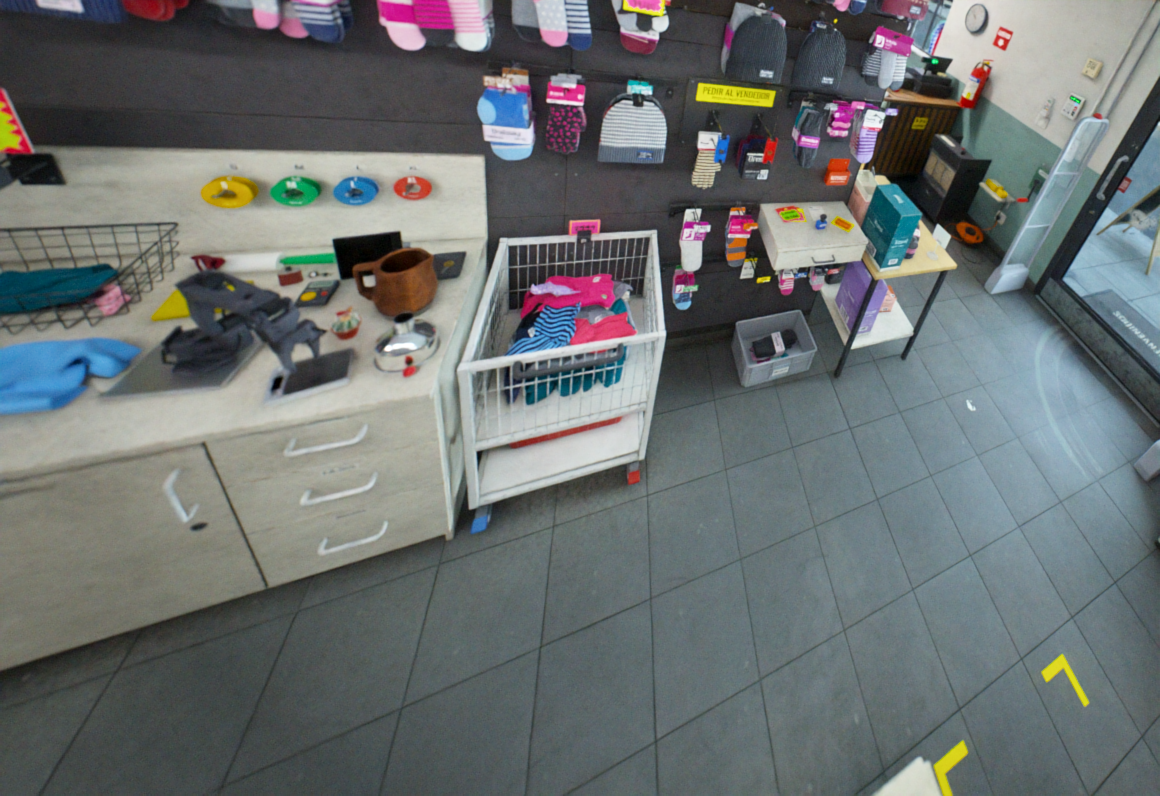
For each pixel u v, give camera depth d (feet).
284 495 3.617
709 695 4.319
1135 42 9.737
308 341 3.428
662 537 5.239
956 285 10.899
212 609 3.949
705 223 5.898
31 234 3.589
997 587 5.748
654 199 5.904
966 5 14.473
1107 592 6.054
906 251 7.269
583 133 5.112
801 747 4.205
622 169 5.517
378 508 4.071
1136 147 9.580
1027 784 4.399
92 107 3.452
